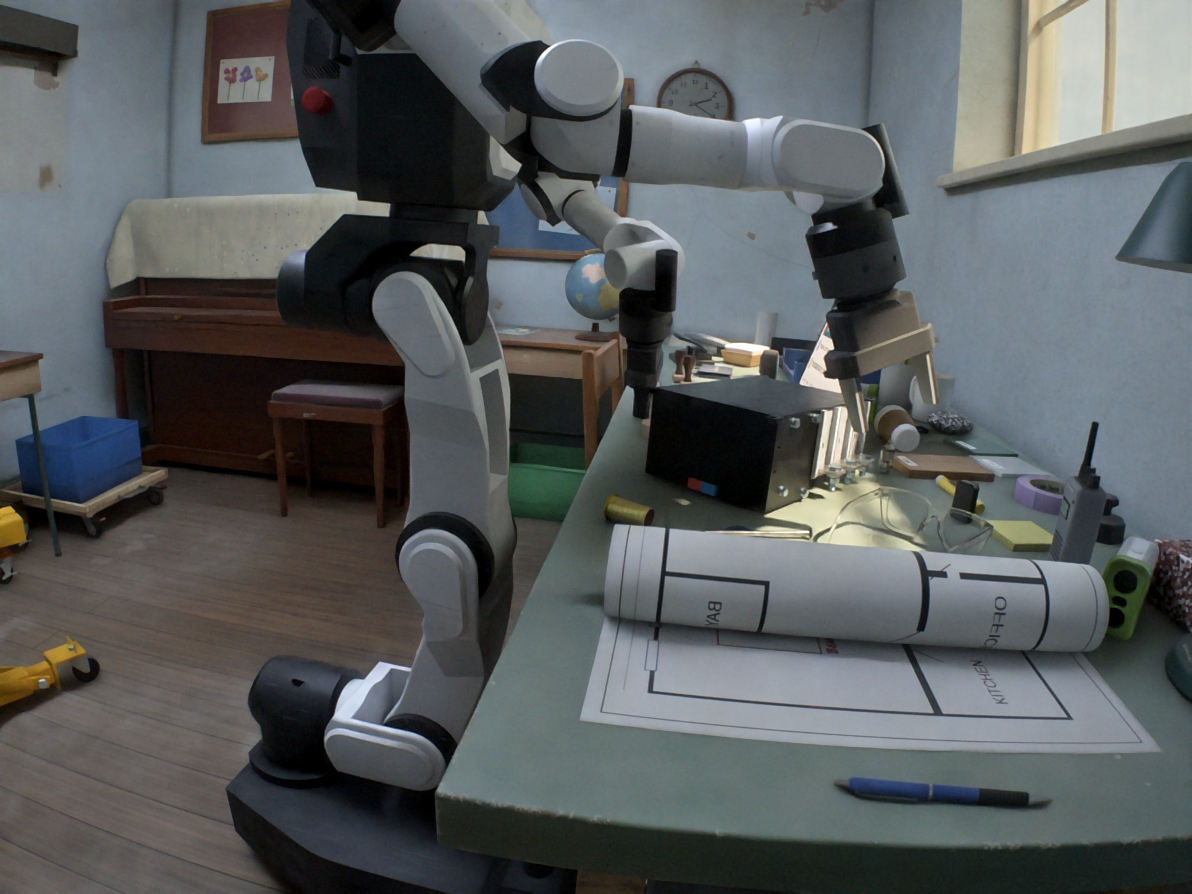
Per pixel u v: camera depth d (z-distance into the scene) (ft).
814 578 1.812
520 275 10.177
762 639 1.889
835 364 2.298
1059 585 1.741
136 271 9.622
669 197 9.607
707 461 2.937
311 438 9.517
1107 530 2.608
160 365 10.007
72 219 8.676
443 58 2.069
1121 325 3.185
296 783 3.711
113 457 8.292
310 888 3.401
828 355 2.346
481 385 3.402
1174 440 2.699
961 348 5.476
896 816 1.236
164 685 5.313
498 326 9.988
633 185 9.636
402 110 2.645
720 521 2.727
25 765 4.125
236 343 8.777
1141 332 3.001
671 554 1.878
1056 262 3.910
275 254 9.125
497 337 3.427
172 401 10.123
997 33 5.374
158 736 4.711
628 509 2.598
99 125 8.830
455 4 2.024
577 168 2.179
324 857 3.265
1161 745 1.370
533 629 1.893
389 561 7.961
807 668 1.753
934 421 4.370
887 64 7.903
